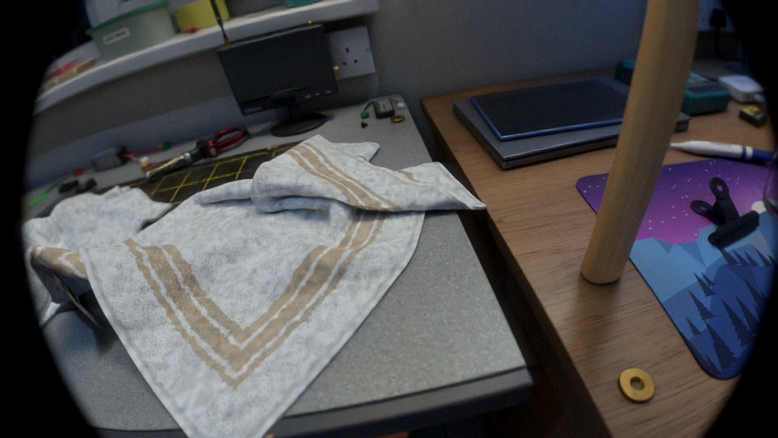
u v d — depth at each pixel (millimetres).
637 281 280
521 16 628
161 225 385
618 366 227
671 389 205
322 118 616
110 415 220
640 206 230
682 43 160
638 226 244
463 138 533
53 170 645
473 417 369
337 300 285
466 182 455
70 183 579
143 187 518
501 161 442
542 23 641
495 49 661
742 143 418
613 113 471
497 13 619
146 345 257
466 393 214
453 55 657
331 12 535
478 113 548
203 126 660
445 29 625
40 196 581
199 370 246
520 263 318
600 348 240
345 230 351
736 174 365
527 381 213
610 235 250
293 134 587
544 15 632
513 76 701
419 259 314
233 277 319
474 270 295
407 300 280
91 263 257
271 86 554
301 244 318
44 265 231
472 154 490
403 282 295
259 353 253
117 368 256
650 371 219
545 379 352
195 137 667
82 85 520
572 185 400
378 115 586
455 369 228
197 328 279
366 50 600
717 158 396
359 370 237
